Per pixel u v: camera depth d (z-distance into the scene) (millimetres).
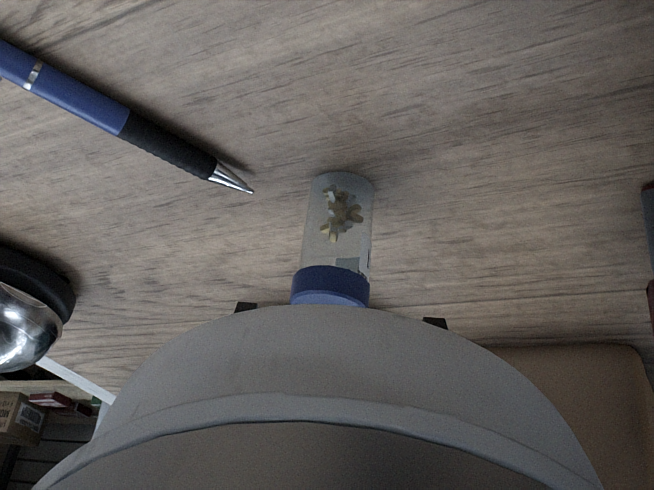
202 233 279
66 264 332
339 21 173
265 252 281
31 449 3389
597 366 281
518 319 284
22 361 331
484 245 244
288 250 276
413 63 179
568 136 190
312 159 223
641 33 158
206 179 229
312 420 57
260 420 58
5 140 251
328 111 202
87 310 378
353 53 181
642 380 274
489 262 252
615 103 177
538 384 291
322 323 100
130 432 63
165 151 221
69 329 410
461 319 295
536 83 176
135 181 256
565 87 176
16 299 315
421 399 83
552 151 196
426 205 231
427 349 95
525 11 159
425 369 90
